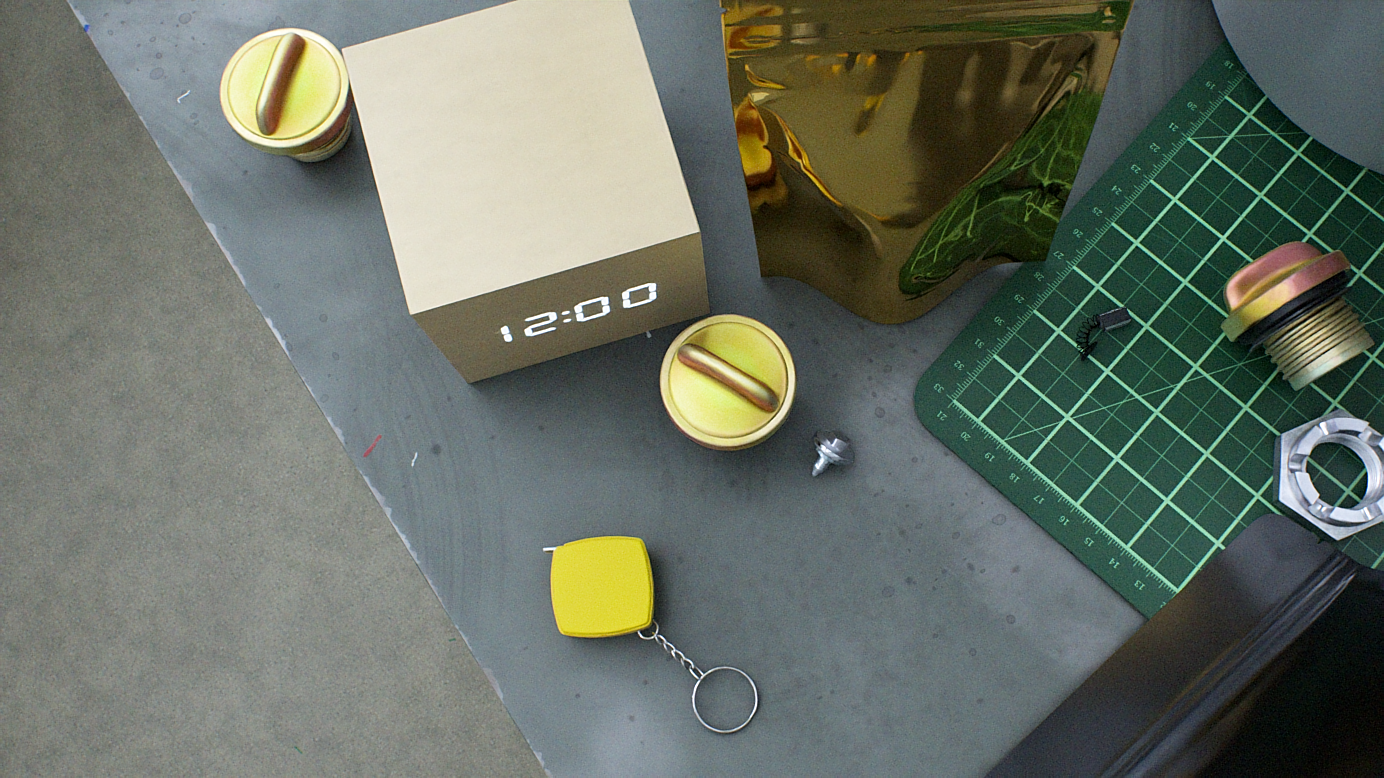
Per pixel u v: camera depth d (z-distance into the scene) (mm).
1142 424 569
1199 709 524
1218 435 568
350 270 590
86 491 1434
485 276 485
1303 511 551
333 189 598
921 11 447
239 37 614
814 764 544
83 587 1413
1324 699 498
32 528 1426
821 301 585
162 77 610
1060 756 532
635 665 553
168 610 1407
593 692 551
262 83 554
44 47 1545
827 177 506
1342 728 483
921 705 548
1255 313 535
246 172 600
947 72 473
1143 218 589
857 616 556
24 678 1393
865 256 540
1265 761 495
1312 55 540
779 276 588
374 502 1429
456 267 486
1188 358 575
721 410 534
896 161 502
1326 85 548
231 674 1392
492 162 495
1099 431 569
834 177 506
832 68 470
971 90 480
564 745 546
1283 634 530
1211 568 553
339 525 1424
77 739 1379
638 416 575
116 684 1391
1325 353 532
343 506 1428
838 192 511
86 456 1442
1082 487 564
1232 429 568
